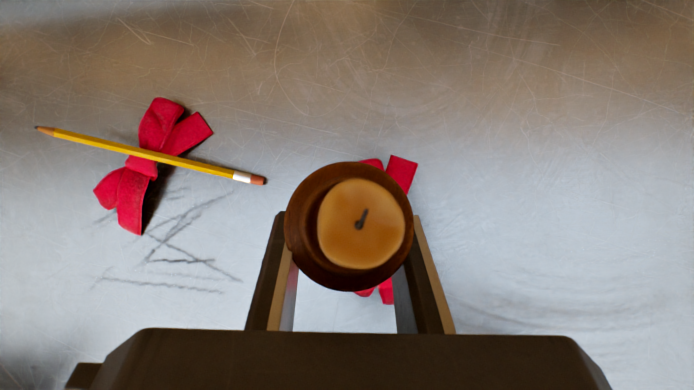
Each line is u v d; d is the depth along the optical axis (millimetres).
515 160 279
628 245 273
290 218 116
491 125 279
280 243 119
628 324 276
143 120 282
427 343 76
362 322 294
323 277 114
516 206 280
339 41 288
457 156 283
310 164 293
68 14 308
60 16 309
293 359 72
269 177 297
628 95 269
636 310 275
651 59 267
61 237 316
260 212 299
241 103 297
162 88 302
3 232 321
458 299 287
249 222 300
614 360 278
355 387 68
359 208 64
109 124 308
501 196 281
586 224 276
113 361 76
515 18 275
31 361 324
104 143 278
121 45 304
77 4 307
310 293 297
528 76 276
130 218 300
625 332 276
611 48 269
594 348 279
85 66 308
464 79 280
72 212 314
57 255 317
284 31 291
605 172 273
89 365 81
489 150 280
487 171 281
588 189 275
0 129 318
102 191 295
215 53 297
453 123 282
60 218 316
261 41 293
